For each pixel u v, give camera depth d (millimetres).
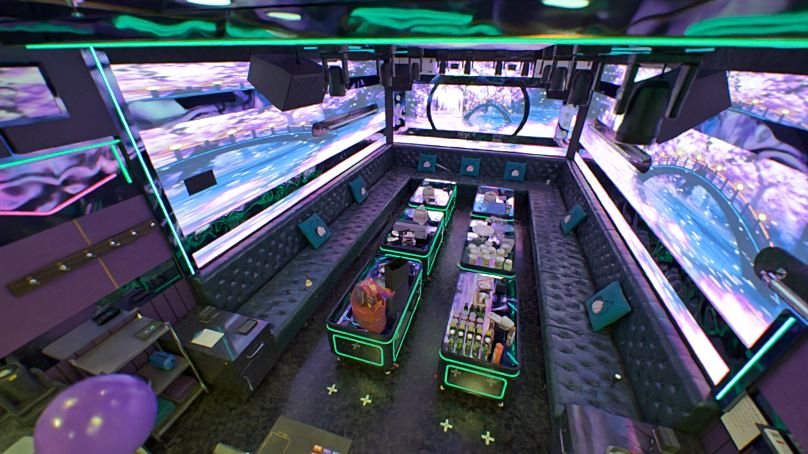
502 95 6222
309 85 2902
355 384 2916
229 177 3111
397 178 6711
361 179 5647
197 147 2724
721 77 1852
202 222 2891
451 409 2715
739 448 1657
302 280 3615
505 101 6260
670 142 2851
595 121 5181
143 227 2367
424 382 2941
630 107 1202
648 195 3105
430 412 2691
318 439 1649
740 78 2097
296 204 4281
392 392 2850
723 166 2136
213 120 2835
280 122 3709
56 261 1907
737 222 1941
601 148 4733
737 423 1695
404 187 6447
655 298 2640
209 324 2758
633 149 3567
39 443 706
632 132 1209
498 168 6826
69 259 1957
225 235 3175
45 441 703
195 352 2540
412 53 4566
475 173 6795
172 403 2520
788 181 1639
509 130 6515
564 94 5012
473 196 6653
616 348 2867
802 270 1472
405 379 2967
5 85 1569
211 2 962
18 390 1625
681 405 1953
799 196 1567
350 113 5347
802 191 1555
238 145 3157
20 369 1626
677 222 2561
